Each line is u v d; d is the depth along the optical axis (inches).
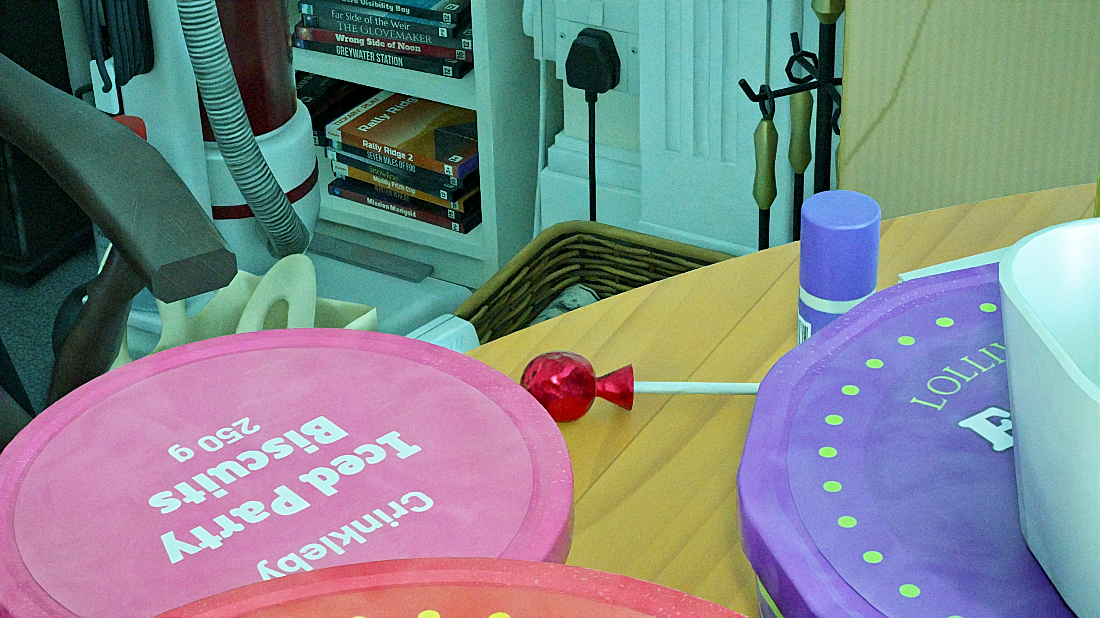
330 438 25.66
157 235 45.12
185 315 69.58
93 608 23.23
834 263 27.65
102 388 26.62
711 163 77.45
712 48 75.26
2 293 92.19
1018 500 21.32
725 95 76.04
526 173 89.52
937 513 22.15
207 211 79.80
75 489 24.98
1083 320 21.46
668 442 29.79
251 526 24.32
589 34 78.95
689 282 33.17
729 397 30.64
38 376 86.94
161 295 44.71
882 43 53.07
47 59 89.95
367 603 21.00
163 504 24.70
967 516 22.10
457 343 69.70
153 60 76.30
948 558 21.56
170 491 24.90
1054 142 52.26
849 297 27.89
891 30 52.81
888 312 25.29
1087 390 18.78
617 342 31.87
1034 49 51.38
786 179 76.50
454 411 26.05
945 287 25.67
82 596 23.40
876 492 22.47
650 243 77.38
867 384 24.07
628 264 77.99
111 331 48.06
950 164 53.77
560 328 32.21
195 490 24.90
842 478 22.68
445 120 92.00
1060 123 51.96
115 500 24.79
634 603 20.92
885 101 53.77
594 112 80.20
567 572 21.27
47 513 24.62
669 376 31.11
